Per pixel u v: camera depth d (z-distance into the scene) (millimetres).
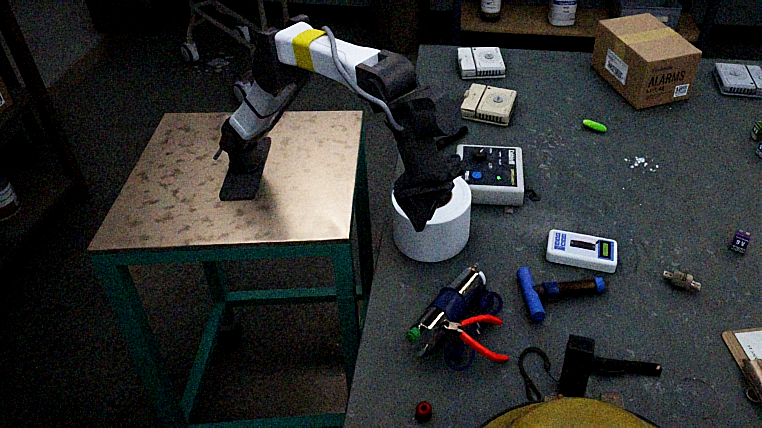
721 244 1281
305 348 1989
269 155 1410
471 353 1050
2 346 1971
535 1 3727
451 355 1045
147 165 1366
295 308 2108
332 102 3103
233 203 1281
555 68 1824
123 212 1250
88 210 2441
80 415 1805
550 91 1721
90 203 2472
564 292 1135
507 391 999
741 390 1023
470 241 1253
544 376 1023
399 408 969
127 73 3234
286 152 1421
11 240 2129
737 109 1690
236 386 1881
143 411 1816
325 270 2243
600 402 753
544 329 1094
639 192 1397
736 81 1739
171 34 3585
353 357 1433
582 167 1459
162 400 1456
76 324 2037
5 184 2182
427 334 1000
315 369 1933
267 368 1930
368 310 1110
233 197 1283
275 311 2096
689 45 1660
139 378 1895
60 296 2121
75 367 1919
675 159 1500
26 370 1910
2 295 2120
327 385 1893
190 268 2229
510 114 1591
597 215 1331
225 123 1259
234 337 1984
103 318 2056
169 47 3466
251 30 3668
